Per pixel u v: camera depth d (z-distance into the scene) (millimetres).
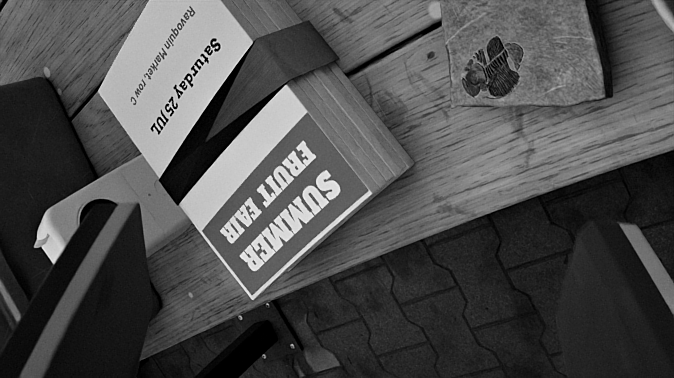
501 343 1567
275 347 1823
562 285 1431
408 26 409
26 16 505
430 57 417
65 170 547
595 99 370
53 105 537
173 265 606
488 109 425
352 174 420
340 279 1630
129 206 93
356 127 432
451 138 444
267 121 419
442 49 411
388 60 427
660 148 401
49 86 533
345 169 420
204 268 592
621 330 92
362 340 1710
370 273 1589
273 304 1739
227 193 463
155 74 427
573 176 431
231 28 388
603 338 99
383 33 417
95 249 82
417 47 416
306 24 424
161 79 428
